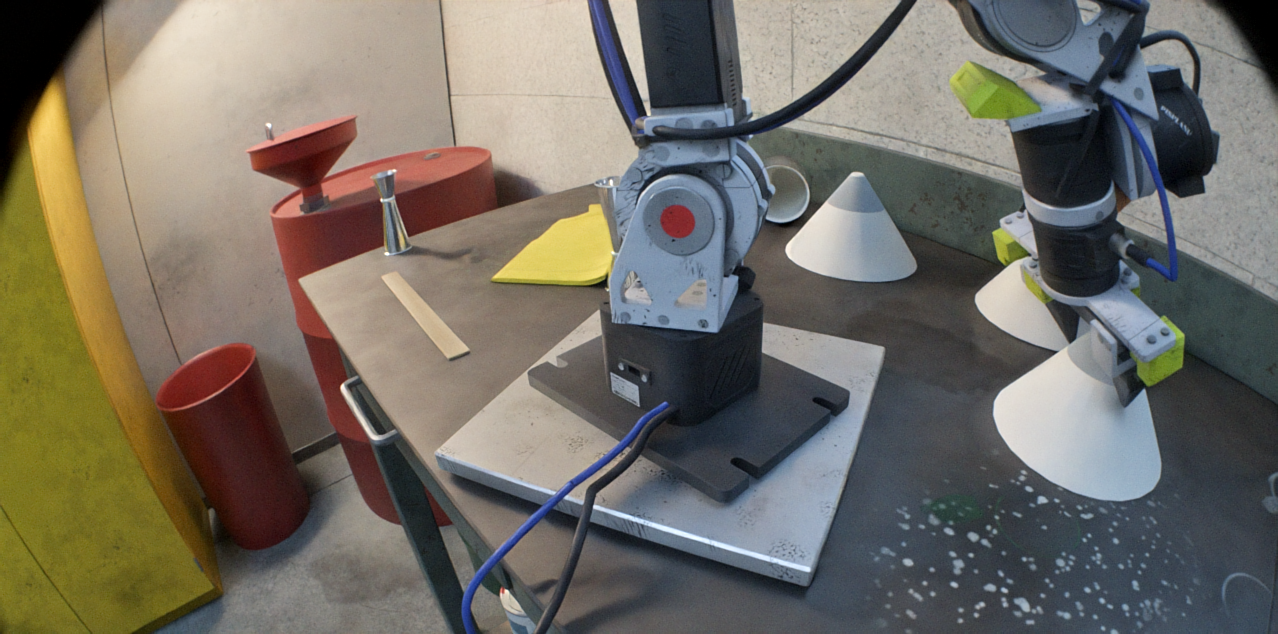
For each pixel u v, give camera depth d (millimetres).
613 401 395
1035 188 265
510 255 699
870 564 311
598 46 326
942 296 577
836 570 310
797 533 309
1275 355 390
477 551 501
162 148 1133
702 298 359
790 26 753
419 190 1153
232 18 1089
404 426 429
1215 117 374
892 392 440
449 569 999
